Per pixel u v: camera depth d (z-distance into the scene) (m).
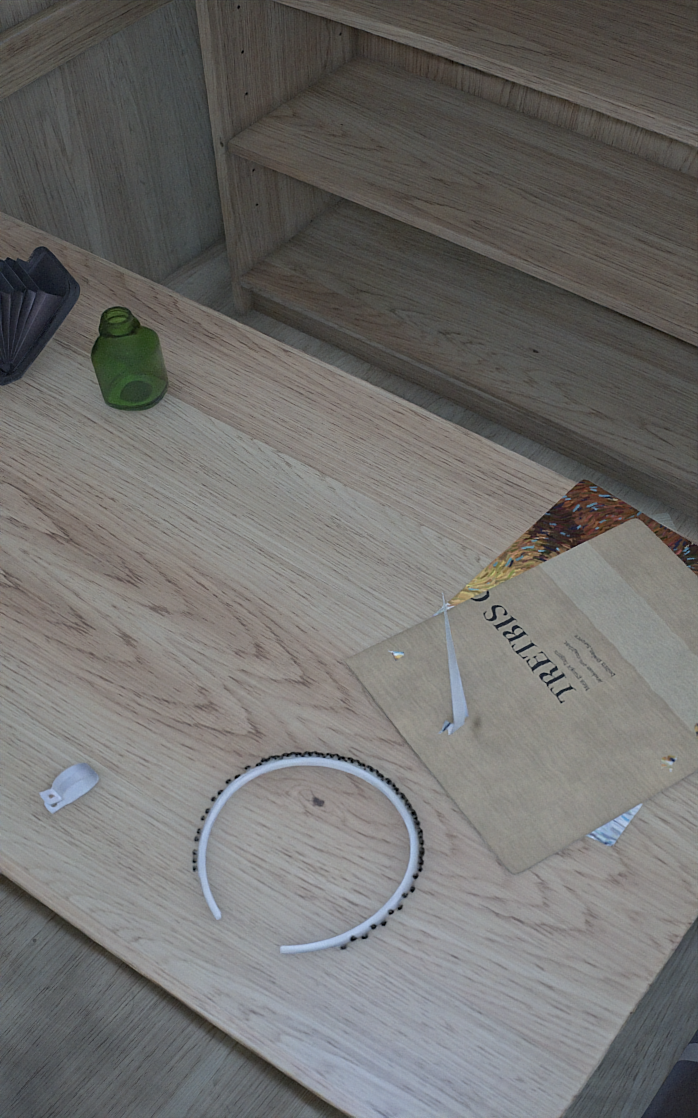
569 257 1.225
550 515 0.914
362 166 1.318
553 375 1.455
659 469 1.367
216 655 0.840
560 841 0.754
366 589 0.874
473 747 0.794
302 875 0.745
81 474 0.938
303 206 1.587
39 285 0.989
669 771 0.783
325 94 1.406
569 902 0.734
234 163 1.389
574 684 0.822
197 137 1.540
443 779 0.780
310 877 0.744
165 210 1.582
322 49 1.391
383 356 1.548
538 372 1.458
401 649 0.838
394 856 0.753
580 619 0.854
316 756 0.786
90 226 1.470
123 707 0.816
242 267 1.552
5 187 1.301
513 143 1.346
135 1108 1.031
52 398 0.987
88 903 0.733
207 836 0.750
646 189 1.297
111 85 1.340
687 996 1.092
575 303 1.533
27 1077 1.046
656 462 1.373
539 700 0.815
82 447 0.955
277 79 1.354
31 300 0.942
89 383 0.997
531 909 0.732
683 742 0.795
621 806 0.768
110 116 1.373
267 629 0.853
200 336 1.031
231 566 0.886
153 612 0.862
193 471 0.940
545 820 0.763
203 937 0.720
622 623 0.852
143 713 0.813
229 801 0.775
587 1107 1.033
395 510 0.917
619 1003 0.696
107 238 1.514
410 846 0.757
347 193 1.300
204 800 0.775
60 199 1.391
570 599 0.864
